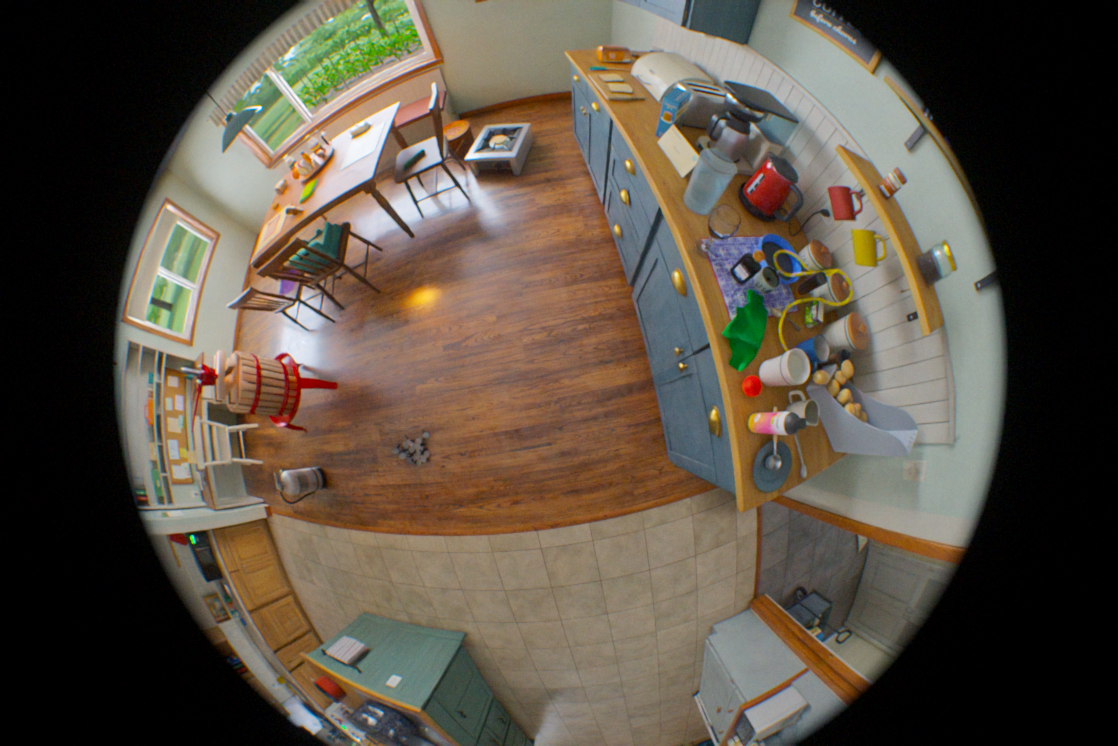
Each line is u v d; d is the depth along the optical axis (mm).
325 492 1592
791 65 322
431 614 1405
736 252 748
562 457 1566
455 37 1117
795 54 260
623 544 1458
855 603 968
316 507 1573
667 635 1294
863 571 1091
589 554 1459
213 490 941
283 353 1418
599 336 1664
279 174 1577
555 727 1071
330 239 1297
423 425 1638
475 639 1358
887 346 467
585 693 1199
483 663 1304
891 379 458
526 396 1632
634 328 1660
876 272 456
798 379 549
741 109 517
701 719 925
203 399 1094
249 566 965
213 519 763
